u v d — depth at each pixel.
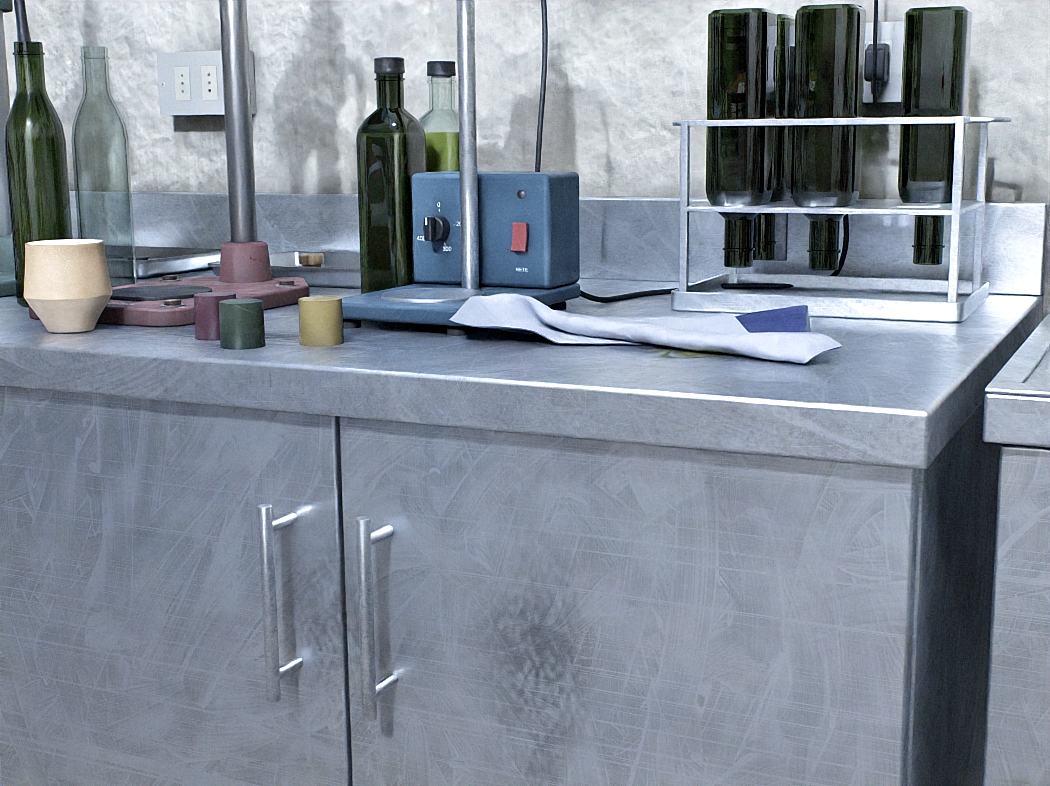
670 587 1.042
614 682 1.076
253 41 1.921
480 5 1.765
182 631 1.258
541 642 1.098
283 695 1.220
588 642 1.080
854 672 0.991
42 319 1.313
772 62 1.618
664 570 1.042
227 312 1.202
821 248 1.606
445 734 1.153
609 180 1.730
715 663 1.037
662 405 0.993
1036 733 1.038
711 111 1.659
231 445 1.198
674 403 0.989
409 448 1.121
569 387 1.023
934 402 0.943
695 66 1.658
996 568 1.030
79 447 1.274
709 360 1.121
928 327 1.290
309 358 1.154
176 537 1.243
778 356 1.101
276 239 1.931
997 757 1.054
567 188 1.413
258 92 1.931
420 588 1.139
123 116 2.040
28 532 1.321
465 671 1.134
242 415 1.188
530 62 1.748
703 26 1.646
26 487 1.312
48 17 2.069
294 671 1.211
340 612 1.179
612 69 1.703
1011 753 1.049
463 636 1.129
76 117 2.078
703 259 1.670
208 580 1.235
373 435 1.133
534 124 1.761
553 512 1.074
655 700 1.064
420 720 1.162
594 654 1.080
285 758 1.232
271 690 1.169
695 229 1.668
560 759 1.109
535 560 1.088
